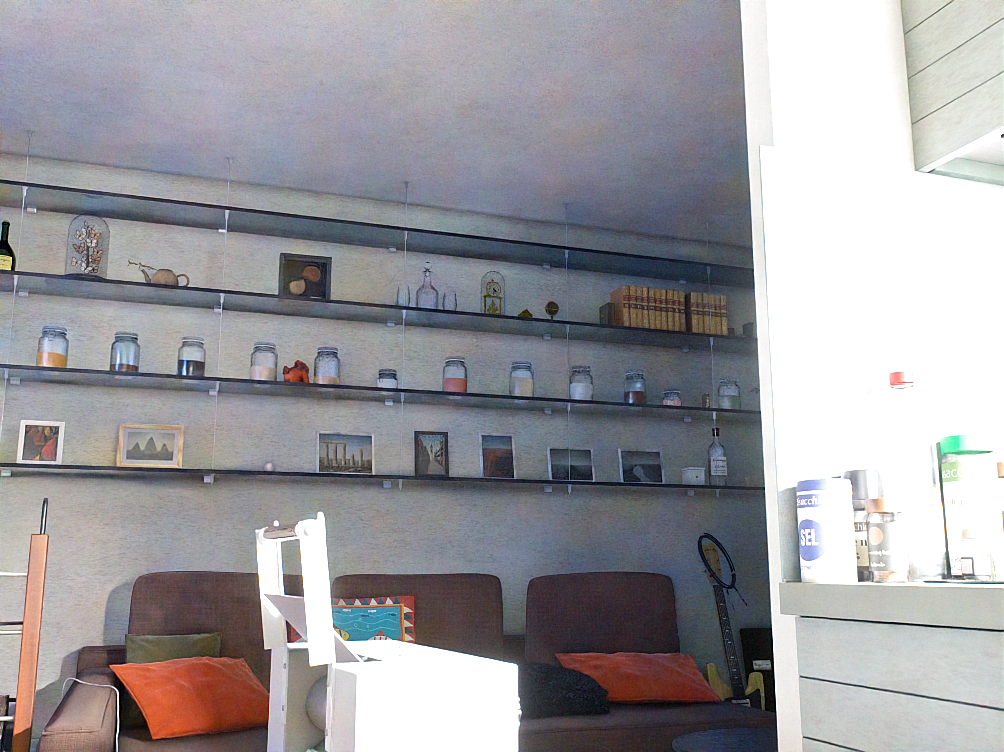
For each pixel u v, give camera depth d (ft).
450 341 13.670
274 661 5.128
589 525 13.885
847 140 4.562
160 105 10.866
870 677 3.561
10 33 9.403
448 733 3.925
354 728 3.791
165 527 11.972
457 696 3.967
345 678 3.952
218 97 10.682
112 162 12.390
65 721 6.912
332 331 13.123
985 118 4.282
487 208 13.980
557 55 9.811
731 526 14.665
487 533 13.352
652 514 14.254
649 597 12.791
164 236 12.596
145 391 12.177
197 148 11.979
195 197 12.822
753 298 15.544
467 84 10.398
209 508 12.186
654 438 14.489
